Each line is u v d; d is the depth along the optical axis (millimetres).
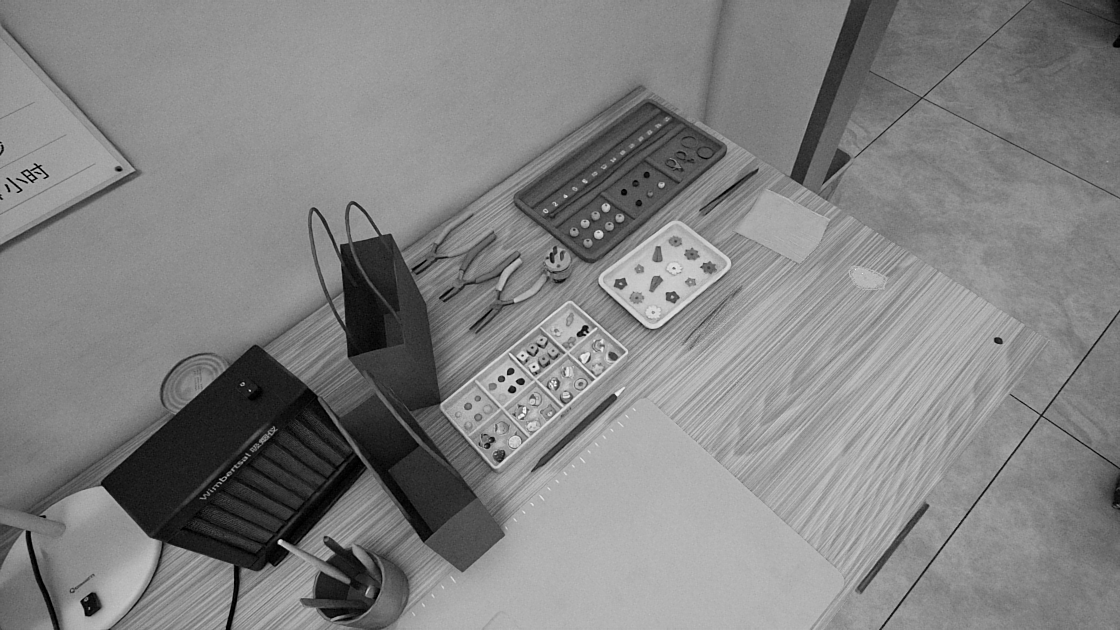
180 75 553
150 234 625
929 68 2149
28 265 564
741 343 787
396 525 692
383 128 742
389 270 764
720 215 896
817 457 706
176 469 541
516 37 798
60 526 683
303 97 647
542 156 977
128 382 716
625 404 752
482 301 841
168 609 659
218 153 621
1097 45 2164
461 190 908
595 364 776
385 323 831
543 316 824
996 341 769
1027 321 1623
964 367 754
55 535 680
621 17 915
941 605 1292
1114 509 1371
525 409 750
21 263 559
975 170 1900
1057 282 1679
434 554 674
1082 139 1942
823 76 1014
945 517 1382
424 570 666
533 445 732
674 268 846
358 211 796
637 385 765
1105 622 1260
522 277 858
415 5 670
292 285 796
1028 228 1777
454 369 790
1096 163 1888
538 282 840
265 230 716
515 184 949
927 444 707
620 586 646
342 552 584
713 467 705
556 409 751
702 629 621
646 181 931
